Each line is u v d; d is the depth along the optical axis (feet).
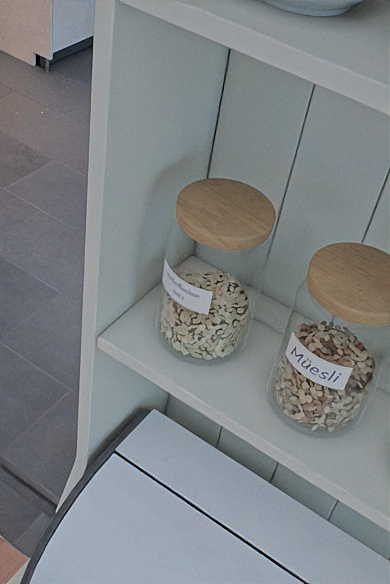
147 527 2.797
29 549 6.301
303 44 1.516
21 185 10.068
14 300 8.447
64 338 8.126
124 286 2.474
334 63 1.470
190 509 2.848
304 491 3.263
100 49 1.779
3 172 10.231
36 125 11.232
